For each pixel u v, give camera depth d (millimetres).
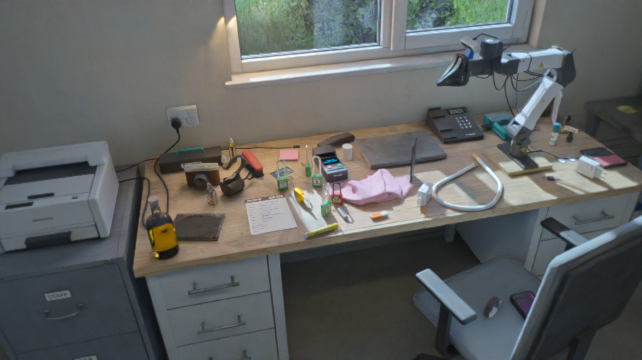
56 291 1661
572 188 1861
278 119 2214
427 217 1736
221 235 1682
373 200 1792
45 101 1948
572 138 2140
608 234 1269
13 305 1653
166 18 1889
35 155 1811
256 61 2131
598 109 2469
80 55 1889
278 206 1810
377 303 2393
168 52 1956
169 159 2022
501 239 2242
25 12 1773
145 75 1982
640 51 2464
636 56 2474
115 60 1927
